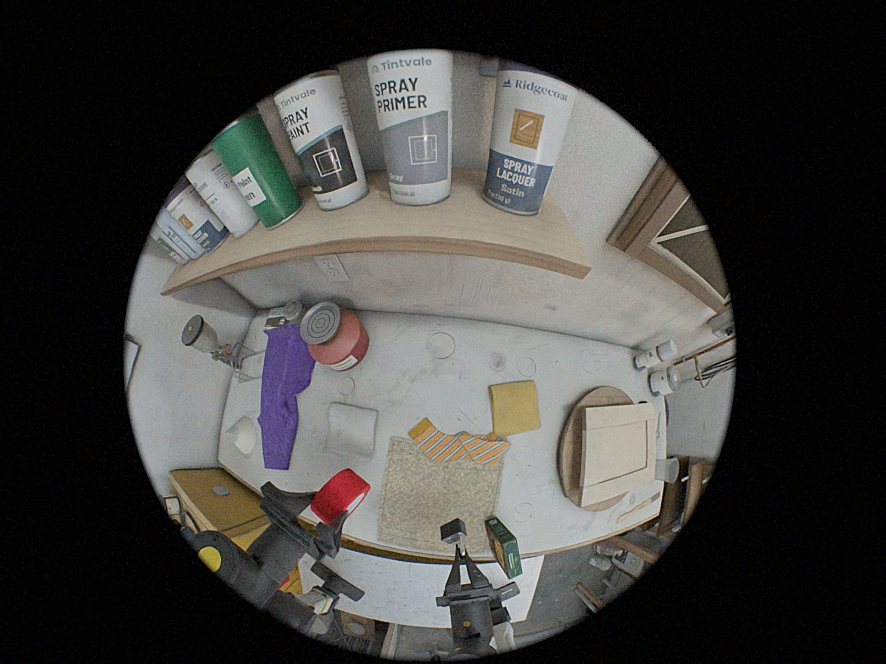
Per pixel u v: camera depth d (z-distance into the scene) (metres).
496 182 0.131
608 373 0.530
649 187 0.105
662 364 0.606
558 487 0.422
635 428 0.365
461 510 0.421
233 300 0.557
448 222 0.145
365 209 0.162
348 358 0.518
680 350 0.442
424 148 0.101
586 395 0.482
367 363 0.582
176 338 0.314
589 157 0.125
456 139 0.161
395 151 0.105
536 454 0.466
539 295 0.448
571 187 0.181
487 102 0.103
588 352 0.562
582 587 0.603
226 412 0.531
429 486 0.451
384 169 0.214
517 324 0.601
